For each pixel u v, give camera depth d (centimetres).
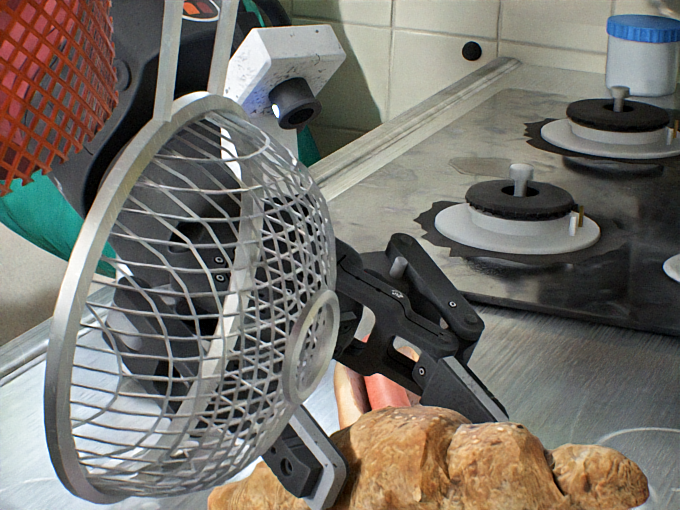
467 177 136.3
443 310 65.4
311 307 35.7
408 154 142.2
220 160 34.9
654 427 92.6
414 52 187.2
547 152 144.9
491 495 54.9
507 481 54.9
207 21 65.5
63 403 33.9
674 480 86.4
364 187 132.2
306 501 57.8
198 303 61.7
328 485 56.8
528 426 92.1
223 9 36.5
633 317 107.1
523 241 119.2
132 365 60.2
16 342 98.9
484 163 140.4
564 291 111.2
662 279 114.4
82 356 98.7
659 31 167.4
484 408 61.4
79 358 98.4
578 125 147.8
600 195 133.1
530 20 181.3
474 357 101.3
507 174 137.7
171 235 63.2
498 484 54.9
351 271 64.3
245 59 61.0
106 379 95.6
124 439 88.2
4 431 88.4
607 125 145.7
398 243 67.7
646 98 169.4
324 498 57.0
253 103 62.1
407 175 136.0
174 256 62.9
